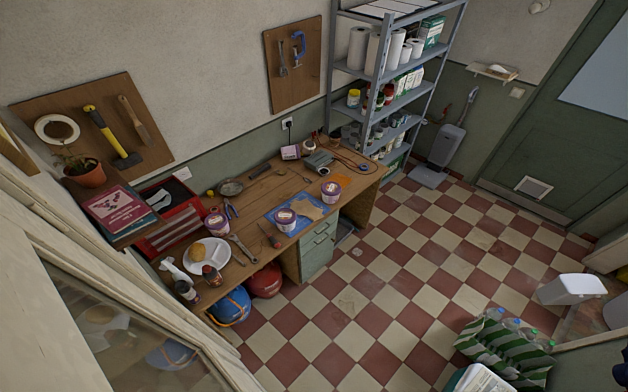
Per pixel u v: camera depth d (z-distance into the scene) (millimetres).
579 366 1485
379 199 2855
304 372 1846
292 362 1884
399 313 2103
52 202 528
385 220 2678
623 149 2000
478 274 2314
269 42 1411
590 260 2316
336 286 2239
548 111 2158
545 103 2140
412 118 2540
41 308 265
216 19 1190
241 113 1578
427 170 3032
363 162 1966
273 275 1962
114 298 565
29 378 144
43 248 413
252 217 1640
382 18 1467
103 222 846
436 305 2143
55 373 211
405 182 3018
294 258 1852
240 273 1406
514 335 1764
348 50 1729
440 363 1885
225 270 1416
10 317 168
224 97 1442
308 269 2056
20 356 150
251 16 1286
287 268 2133
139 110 1180
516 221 2678
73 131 1024
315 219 1625
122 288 607
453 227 2628
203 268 1240
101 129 1092
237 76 1421
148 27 1043
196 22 1144
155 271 1411
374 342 1970
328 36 1680
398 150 2776
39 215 492
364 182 1835
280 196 1750
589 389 1314
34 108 947
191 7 1100
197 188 1687
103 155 1189
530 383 1584
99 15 932
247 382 1315
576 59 1880
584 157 2194
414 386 1798
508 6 1937
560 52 1903
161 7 1034
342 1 1595
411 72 2039
